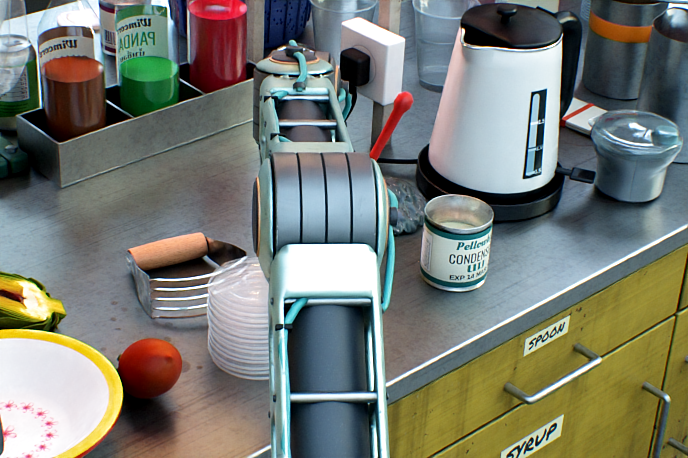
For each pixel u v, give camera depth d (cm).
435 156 173.3
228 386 141.8
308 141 115.8
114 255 161.4
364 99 197.8
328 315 102.6
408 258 163.3
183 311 152.5
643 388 183.9
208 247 160.4
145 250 157.3
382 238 104.7
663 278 175.6
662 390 188.8
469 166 169.5
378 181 105.1
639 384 183.2
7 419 135.2
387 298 106.5
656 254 169.8
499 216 170.5
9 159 174.8
